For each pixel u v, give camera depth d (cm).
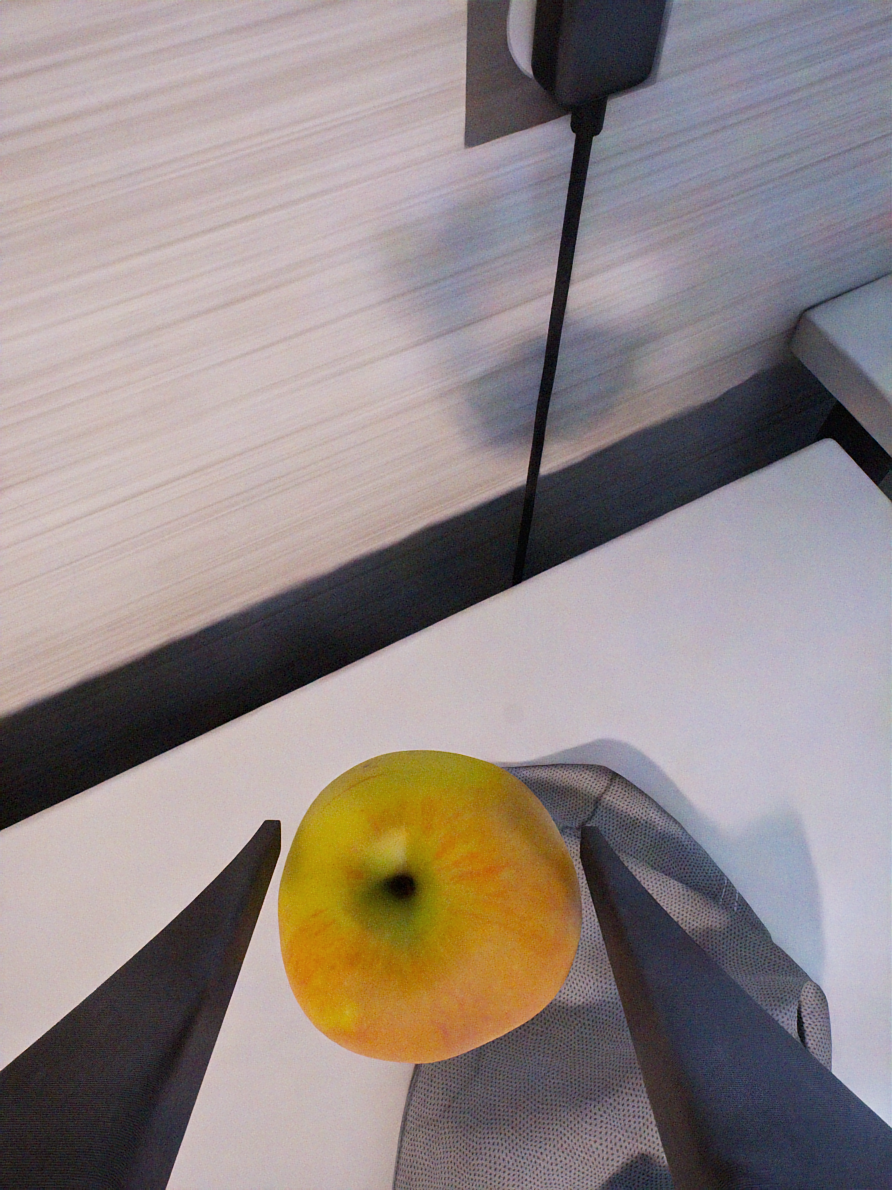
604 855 18.9
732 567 42.2
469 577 58.1
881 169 43.5
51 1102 11.3
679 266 41.7
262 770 37.3
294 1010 33.0
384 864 19.2
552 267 37.3
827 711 38.8
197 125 25.0
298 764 37.4
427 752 20.8
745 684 39.4
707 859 35.1
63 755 50.7
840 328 49.6
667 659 39.9
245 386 34.1
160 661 47.5
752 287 46.4
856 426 54.6
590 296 40.2
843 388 50.0
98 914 34.5
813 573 42.1
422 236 32.4
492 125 30.0
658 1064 13.2
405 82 27.1
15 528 34.2
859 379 48.6
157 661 47.4
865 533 43.2
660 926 16.0
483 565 57.7
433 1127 29.7
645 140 34.0
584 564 42.2
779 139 37.9
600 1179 27.8
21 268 25.9
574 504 57.0
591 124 29.4
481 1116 29.0
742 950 32.3
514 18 27.2
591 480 55.4
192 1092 13.2
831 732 38.3
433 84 27.6
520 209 33.7
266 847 18.8
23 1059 12.1
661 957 15.0
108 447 33.2
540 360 42.3
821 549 42.7
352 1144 31.0
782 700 39.0
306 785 37.0
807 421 65.0
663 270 41.3
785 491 44.3
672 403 52.4
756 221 41.8
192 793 36.8
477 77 28.2
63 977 33.4
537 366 42.6
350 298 33.1
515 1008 18.1
